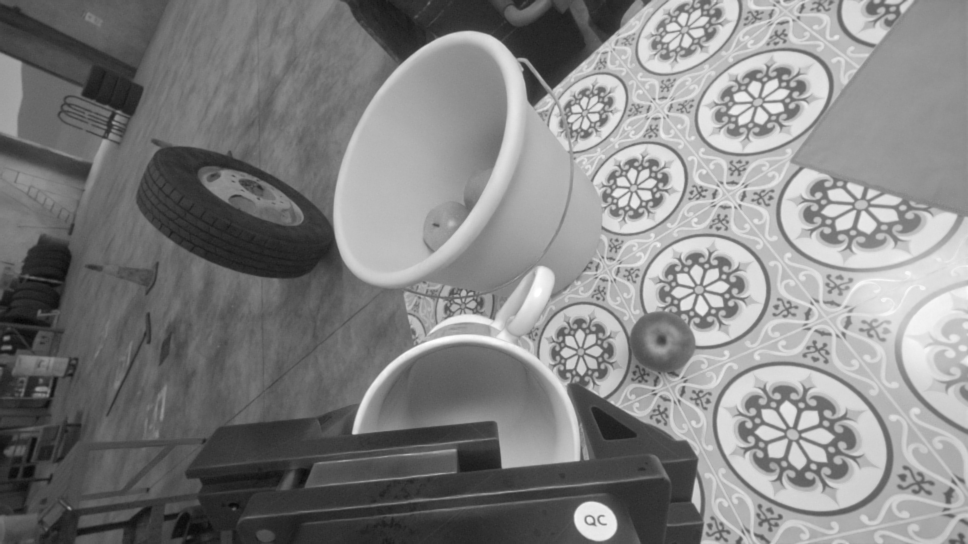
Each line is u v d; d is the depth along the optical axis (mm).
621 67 641
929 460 346
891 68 426
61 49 14538
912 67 415
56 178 17419
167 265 5416
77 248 13424
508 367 251
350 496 101
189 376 3870
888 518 353
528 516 96
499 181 361
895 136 411
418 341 783
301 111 3705
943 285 366
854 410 382
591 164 633
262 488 117
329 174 3035
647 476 99
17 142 16439
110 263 8423
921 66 411
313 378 2495
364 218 554
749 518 411
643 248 548
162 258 5687
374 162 574
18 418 8595
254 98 4748
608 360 541
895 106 416
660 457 133
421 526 96
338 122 3155
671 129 564
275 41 4772
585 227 537
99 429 5587
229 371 3313
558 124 694
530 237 457
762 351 438
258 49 5163
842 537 367
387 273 433
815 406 400
